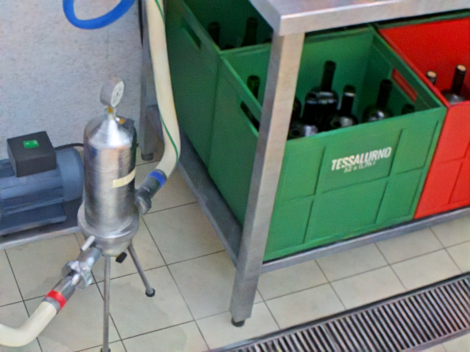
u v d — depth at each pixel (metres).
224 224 2.071
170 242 2.309
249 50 1.954
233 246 2.024
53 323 2.145
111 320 2.147
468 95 2.163
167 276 2.233
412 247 2.274
